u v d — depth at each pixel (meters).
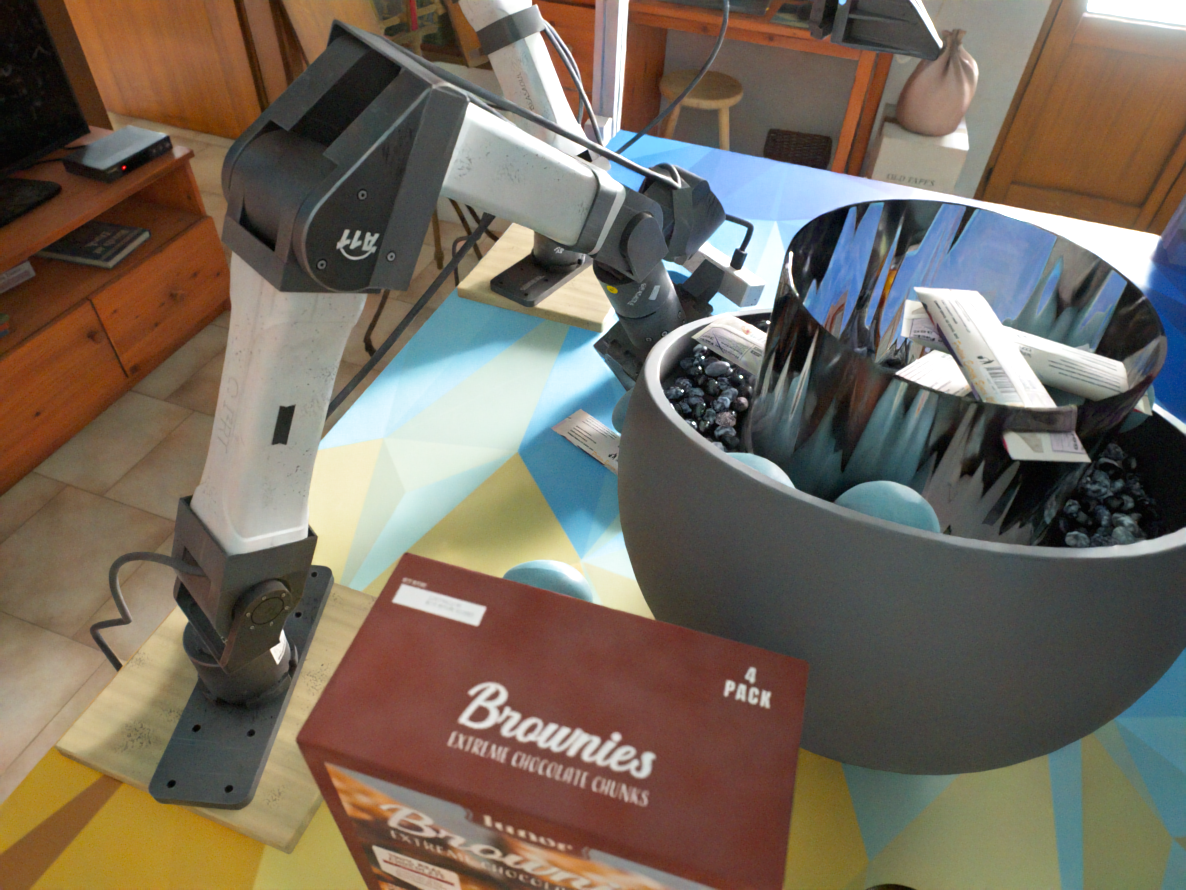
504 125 0.489
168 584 1.773
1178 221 1.170
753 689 0.347
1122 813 0.597
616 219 0.589
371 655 0.349
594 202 0.562
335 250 0.419
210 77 3.127
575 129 0.935
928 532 0.406
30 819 0.559
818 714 0.466
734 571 0.453
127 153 2.005
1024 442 0.415
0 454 1.838
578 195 0.557
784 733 0.333
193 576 0.531
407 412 0.869
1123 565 0.401
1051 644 0.407
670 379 0.659
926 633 0.410
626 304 0.690
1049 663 0.412
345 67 0.437
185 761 0.566
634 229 0.601
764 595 0.444
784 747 0.328
